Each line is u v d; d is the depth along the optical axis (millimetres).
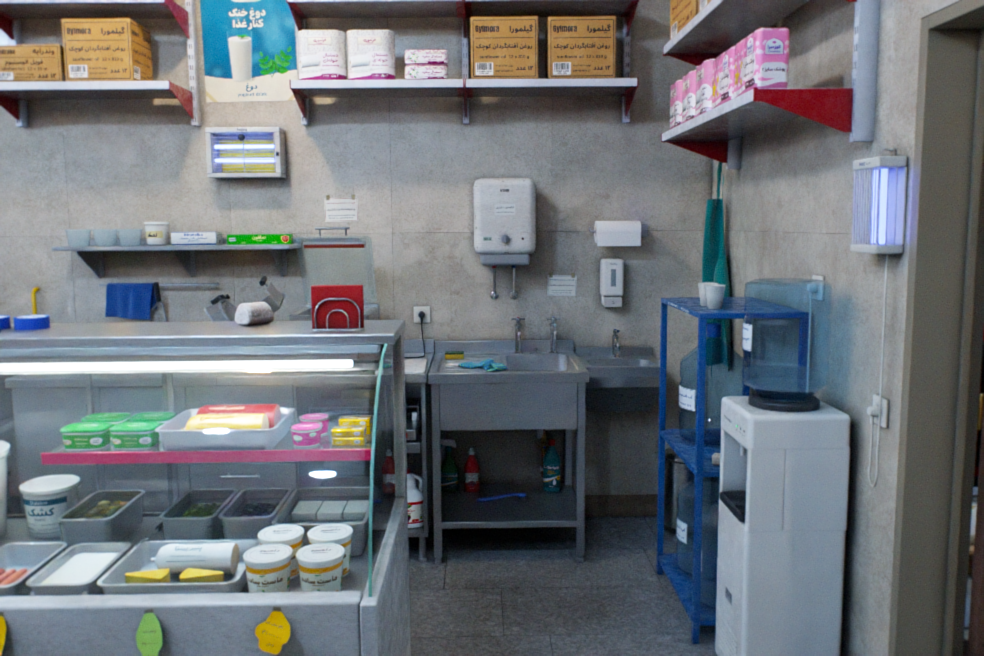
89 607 1862
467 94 3938
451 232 4174
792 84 3086
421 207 4156
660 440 3570
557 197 4161
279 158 3995
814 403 2609
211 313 3703
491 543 4015
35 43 4030
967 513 2316
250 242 4037
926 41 2163
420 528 3816
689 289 4228
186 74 4059
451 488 4177
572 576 3633
